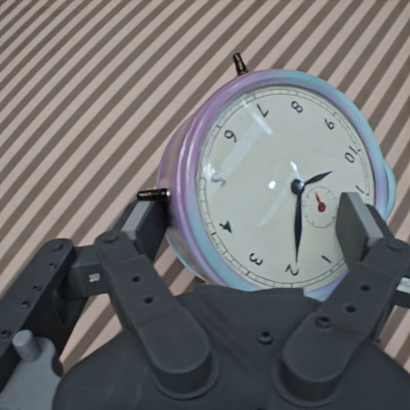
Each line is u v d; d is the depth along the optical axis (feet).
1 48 0.854
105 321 0.650
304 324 0.220
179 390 0.202
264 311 0.269
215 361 0.225
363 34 0.788
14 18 0.881
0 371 0.227
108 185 0.723
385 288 0.254
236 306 0.276
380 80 0.750
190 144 0.416
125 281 0.280
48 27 0.859
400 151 0.702
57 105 0.787
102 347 0.245
